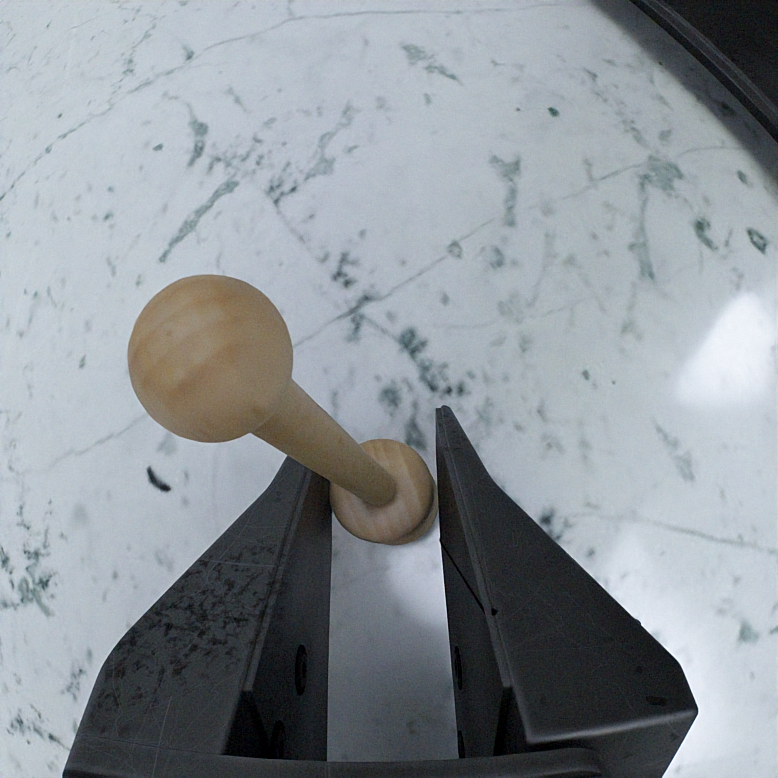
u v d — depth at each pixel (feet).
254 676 0.221
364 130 0.566
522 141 0.542
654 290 0.490
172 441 0.511
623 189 0.517
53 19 0.720
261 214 0.556
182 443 0.510
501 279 0.509
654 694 0.199
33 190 0.616
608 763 0.199
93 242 0.579
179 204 0.573
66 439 0.527
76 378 0.541
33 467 0.525
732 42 0.450
